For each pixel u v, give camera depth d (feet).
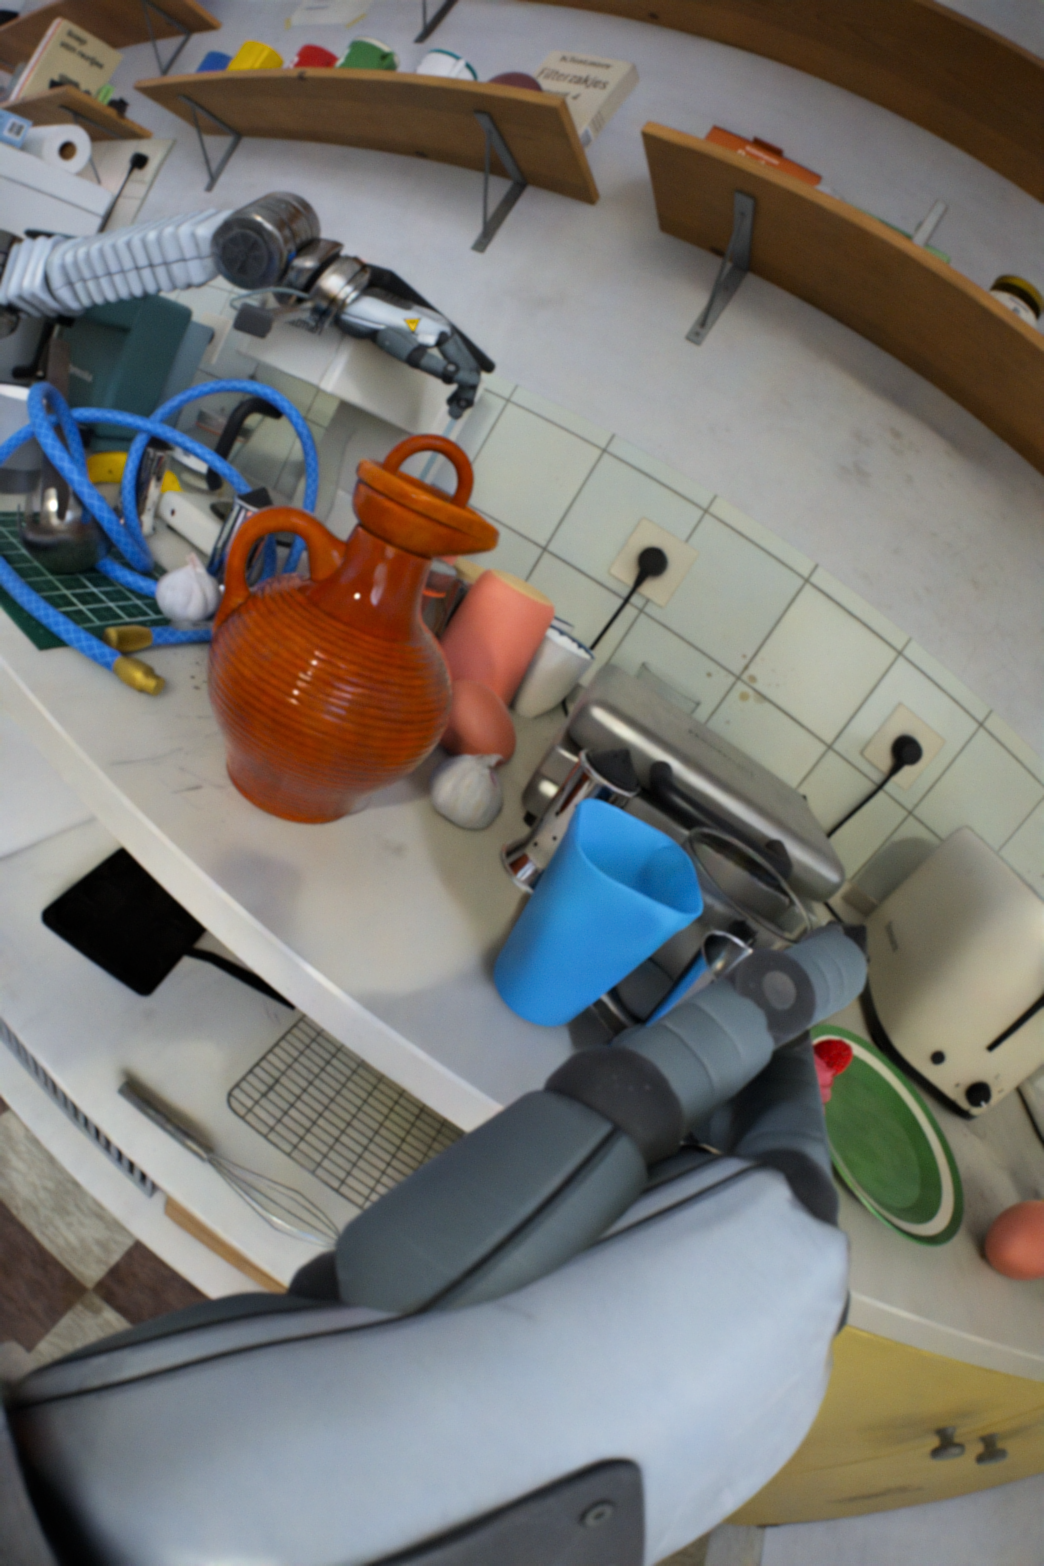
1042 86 0.654
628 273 1.877
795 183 1.113
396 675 0.818
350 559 0.804
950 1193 0.896
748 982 0.243
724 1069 0.212
